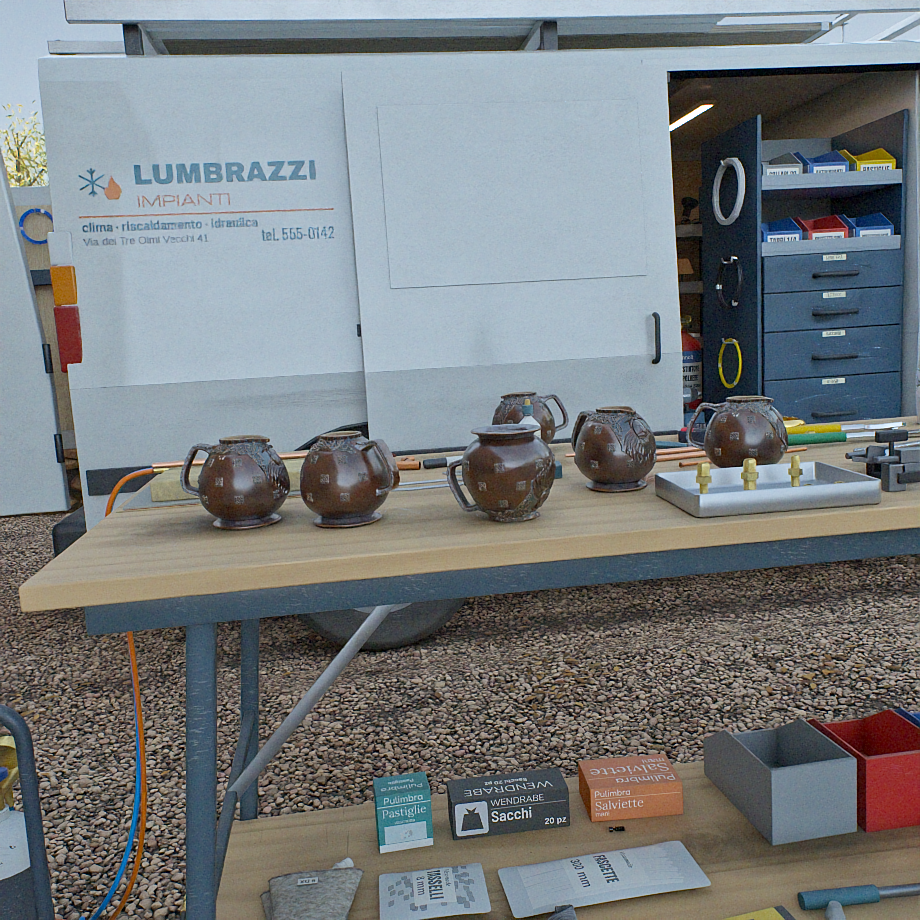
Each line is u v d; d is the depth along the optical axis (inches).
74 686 112.32
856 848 55.64
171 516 46.62
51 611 145.89
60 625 138.47
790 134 157.56
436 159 107.55
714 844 56.71
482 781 60.48
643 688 101.87
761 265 127.68
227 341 109.08
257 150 108.81
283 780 86.27
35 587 34.73
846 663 106.42
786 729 64.42
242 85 108.32
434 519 42.21
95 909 68.68
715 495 39.20
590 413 47.89
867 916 49.59
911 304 128.41
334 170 110.13
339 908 50.58
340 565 36.31
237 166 108.50
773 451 46.69
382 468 41.91
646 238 111.58
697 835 57.76
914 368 128.79
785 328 127.08
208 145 108.01
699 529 38.34
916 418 67.66
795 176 124.86
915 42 120.68
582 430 46.88
